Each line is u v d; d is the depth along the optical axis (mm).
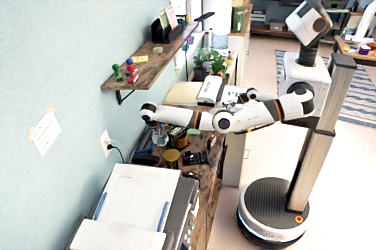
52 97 750
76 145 948
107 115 1115
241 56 2562
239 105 1648
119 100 1172
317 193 2123
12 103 603
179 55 1990
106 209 934
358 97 2997
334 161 2327
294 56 1024
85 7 758
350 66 882
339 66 897
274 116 957
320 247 1846
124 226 867
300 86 938
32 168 747
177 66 1855
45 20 620
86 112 956
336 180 2192
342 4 3427
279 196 1798
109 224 875
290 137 2542
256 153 2428
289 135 2561
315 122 1076
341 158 2347
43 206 836
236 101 1462
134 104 1352
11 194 682
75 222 1048
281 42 4171
